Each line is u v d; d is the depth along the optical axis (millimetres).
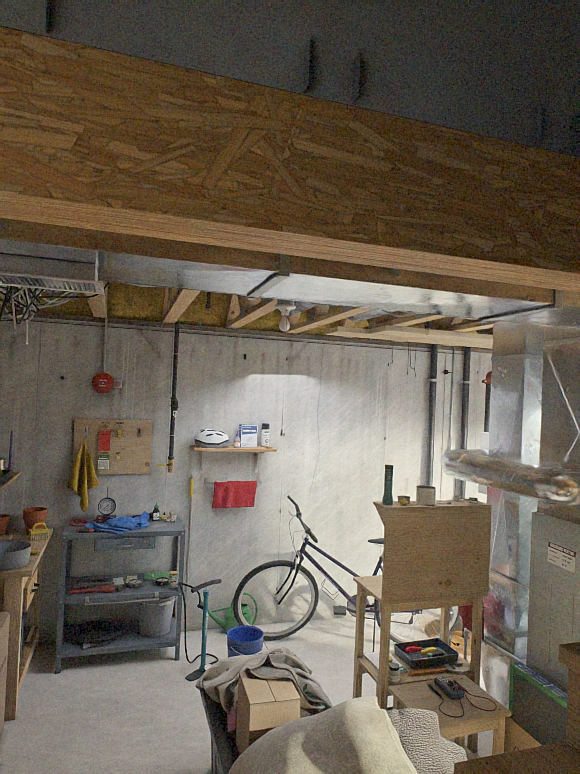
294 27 886
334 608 3732
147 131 813
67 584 3595
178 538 3937
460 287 1539
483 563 2751
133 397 3884
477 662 2757
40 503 3694
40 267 1306
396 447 4538
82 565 3776
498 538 2843
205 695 2489
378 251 968
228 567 4095
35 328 3687
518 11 1025
